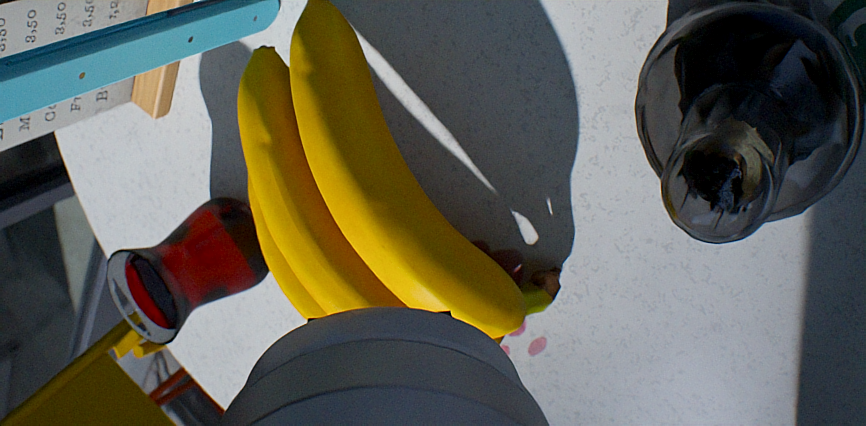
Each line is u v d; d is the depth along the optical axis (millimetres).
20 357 2594
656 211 308
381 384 127
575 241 335
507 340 371
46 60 291
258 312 484
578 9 309
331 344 148
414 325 183
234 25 380
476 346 179
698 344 308
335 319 192
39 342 2443
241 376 515
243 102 341
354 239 292
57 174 1366
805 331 277
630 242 319
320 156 302
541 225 344
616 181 316
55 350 2380
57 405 755
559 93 323
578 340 346
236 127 451
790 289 278
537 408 145
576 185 328
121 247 564
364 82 321
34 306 2382
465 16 342
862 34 242
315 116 308
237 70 438
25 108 290
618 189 317
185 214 503
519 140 341
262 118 332
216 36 372
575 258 337
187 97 471
